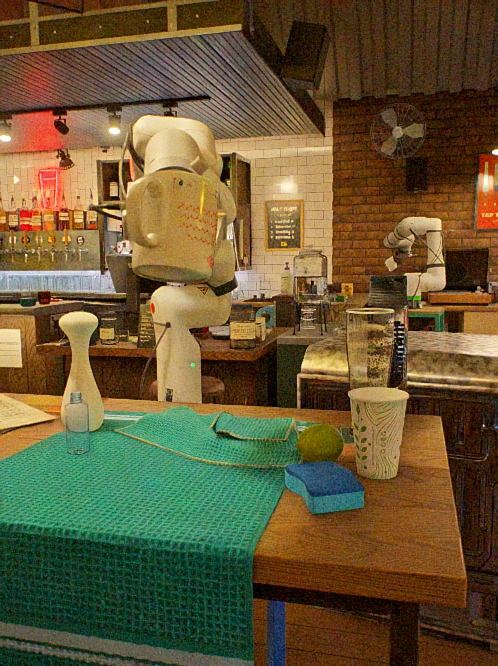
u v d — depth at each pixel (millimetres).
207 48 2857
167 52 2907
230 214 866
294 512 720
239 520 692
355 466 875
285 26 4935
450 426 2014
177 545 640
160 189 597
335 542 644
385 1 4644
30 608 688
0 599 697
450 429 2015
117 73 3232
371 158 5303
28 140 5051
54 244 5632
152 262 594
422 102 5154
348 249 5441
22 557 684
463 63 4900
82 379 1041
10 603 694
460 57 4863
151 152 794
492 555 2017
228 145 5601
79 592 669
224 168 5384
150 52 2905
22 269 5745
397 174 5264
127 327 3607
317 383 2208
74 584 670
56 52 2892
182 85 3469
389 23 4781
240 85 3481
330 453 859
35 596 685
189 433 981
